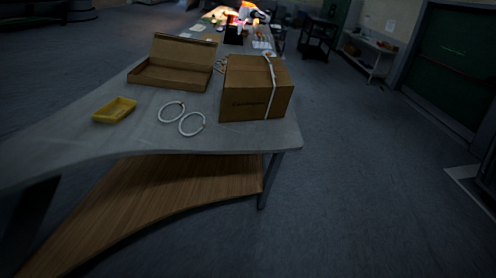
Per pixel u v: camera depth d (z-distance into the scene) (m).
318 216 0.718
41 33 1.505
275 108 0.692
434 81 1.915
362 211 0.779
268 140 0.571
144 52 1.752
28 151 0.382
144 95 0.592
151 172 0.625
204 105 0.663
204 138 0.503
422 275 0.699
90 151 0.382
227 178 0.678
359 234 0.709
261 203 0.679
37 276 0.479
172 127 0.502
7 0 1.380
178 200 0.571
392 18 2.807
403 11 2.599
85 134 0.411
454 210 0.932
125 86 0.597
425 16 2.226
